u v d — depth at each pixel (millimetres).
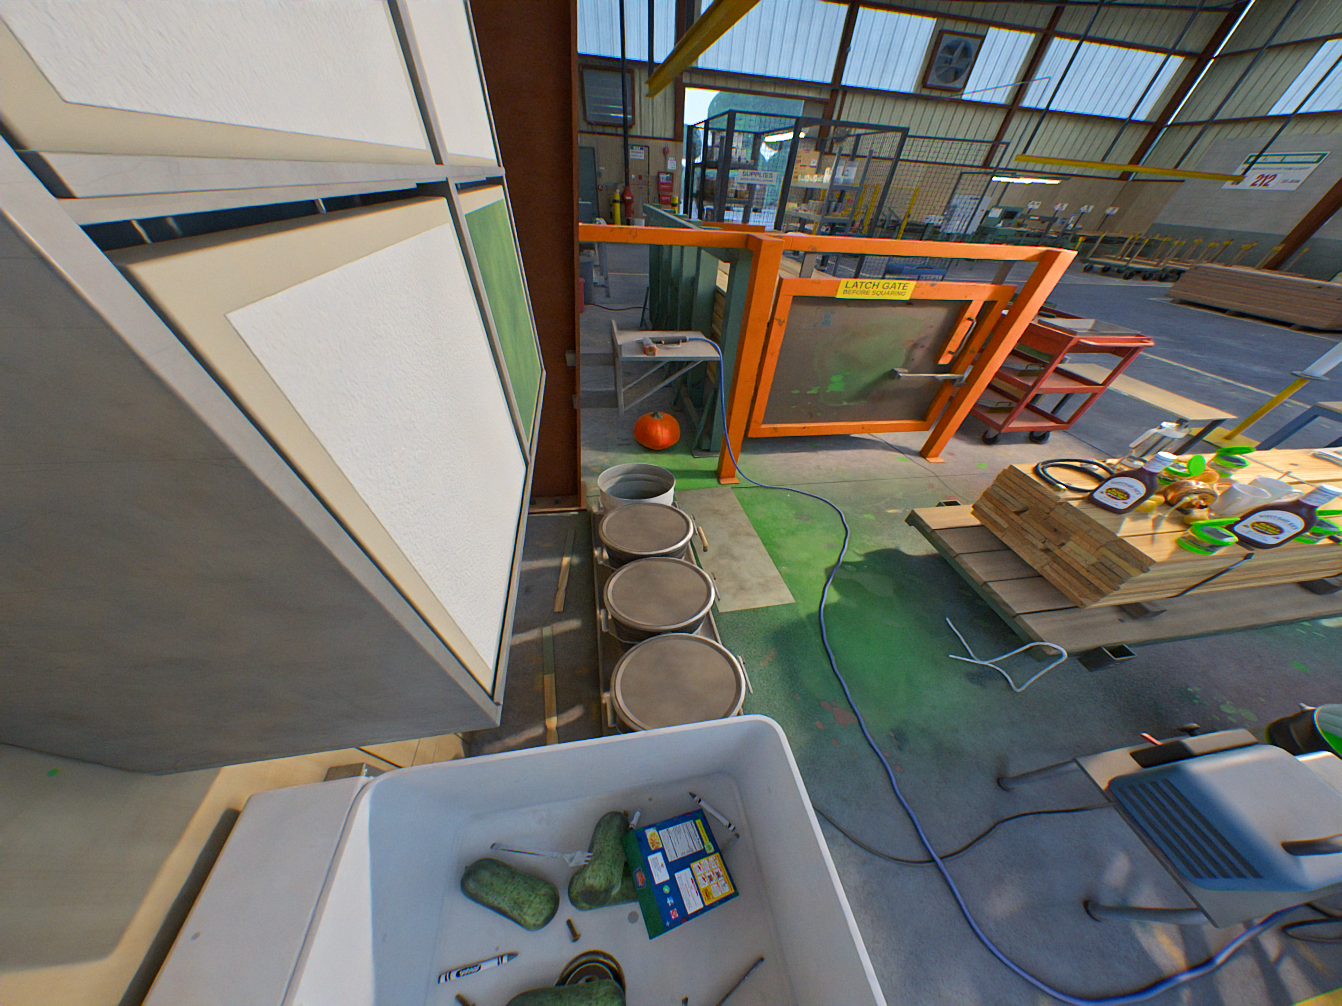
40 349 132
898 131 4713
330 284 255
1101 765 1034
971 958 962
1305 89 11089
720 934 623
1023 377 2819
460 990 567
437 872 627
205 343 169
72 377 140
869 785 1230
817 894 500
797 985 566
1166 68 12660
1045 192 14560
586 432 2795
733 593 1772
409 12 443
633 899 623
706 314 2655
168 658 269
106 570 205
